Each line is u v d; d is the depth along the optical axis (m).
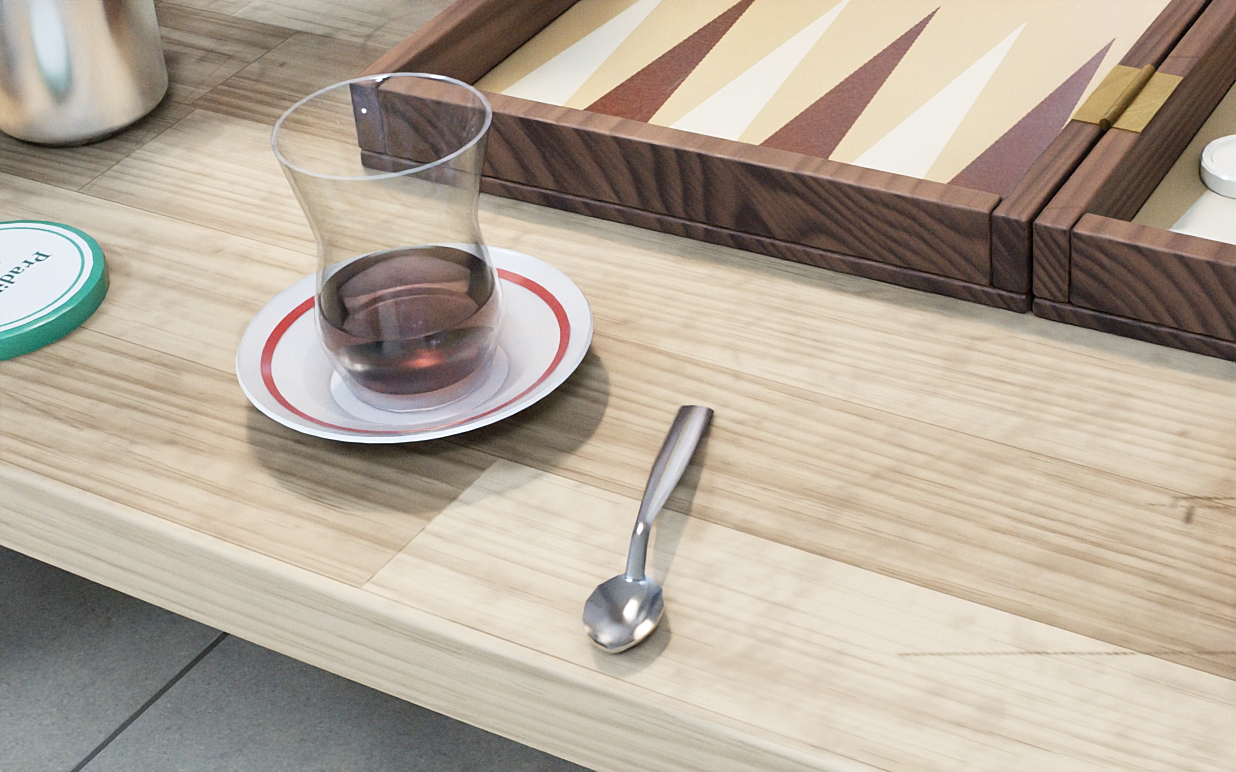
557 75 0.889
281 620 0.687
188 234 0.831
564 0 0.929
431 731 1.741
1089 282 0.732
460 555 0.675
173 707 1.781
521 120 0.810
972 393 0.720
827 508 0.680
